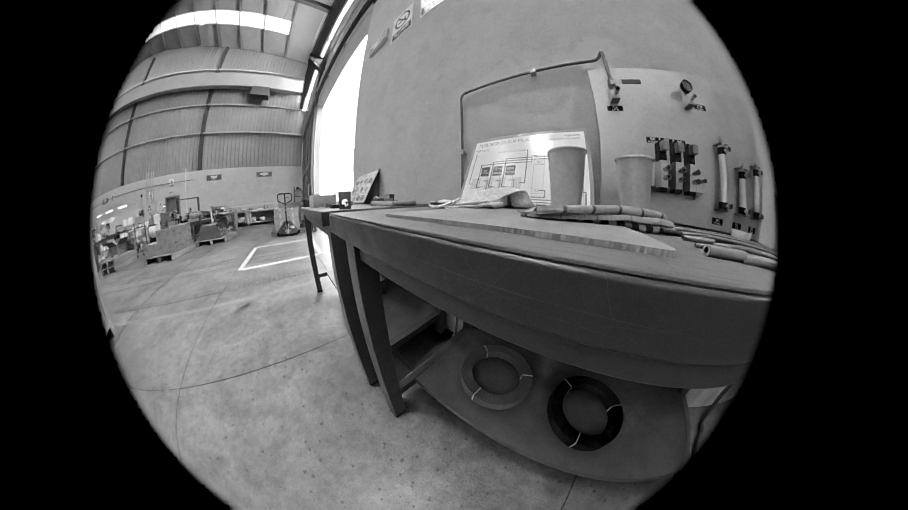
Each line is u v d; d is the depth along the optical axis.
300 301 1.103
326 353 0.683
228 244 2.448
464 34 0.565
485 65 0.553
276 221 3.460
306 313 0.976
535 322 0.064
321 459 0.189
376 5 1.114
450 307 0.148
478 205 0.338
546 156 0.438
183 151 2.465
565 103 0.398
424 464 0.245
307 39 4.412
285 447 0.173
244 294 0.985
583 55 0.288
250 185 5.748
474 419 0.319
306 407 0.367
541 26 0.333
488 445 0.298
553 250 0.064
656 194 0.221
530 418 0.286
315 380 0.508
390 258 0.142
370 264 0.261
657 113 0.164
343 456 0.227
